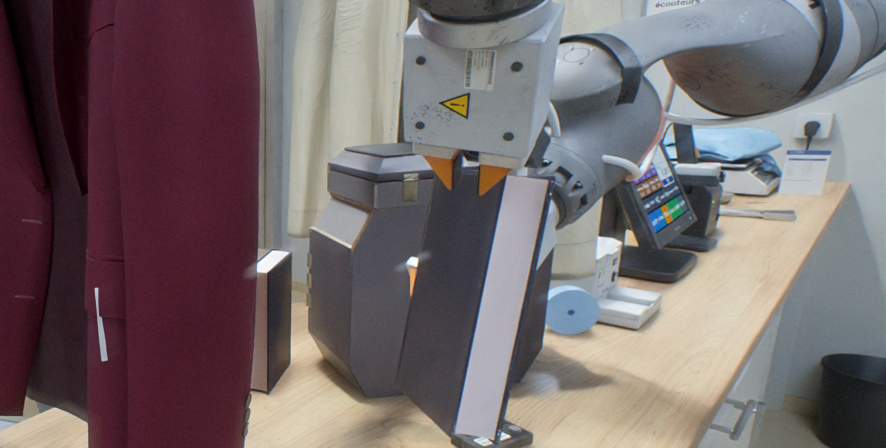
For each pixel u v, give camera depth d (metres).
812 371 2.475
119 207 0.583
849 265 2.345
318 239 1.094
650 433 0.897
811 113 2.318
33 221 0.799
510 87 0.401
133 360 0.574
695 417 0.928
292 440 0.937
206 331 0.574
